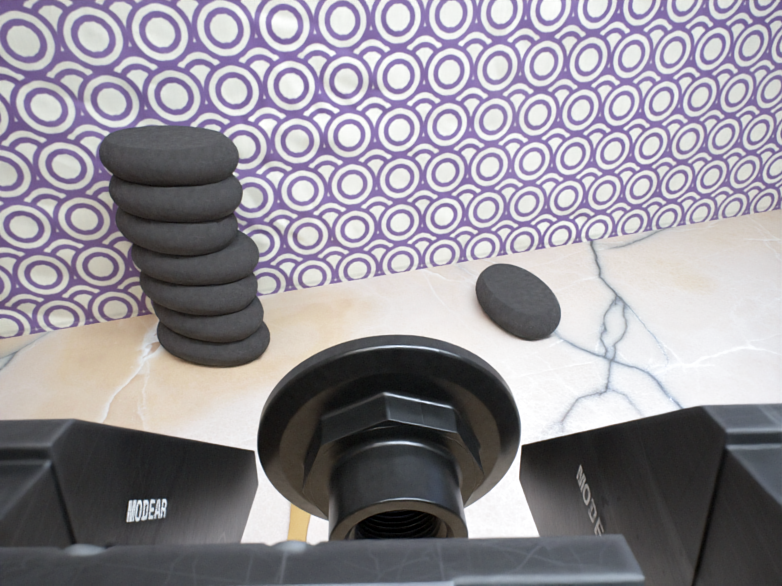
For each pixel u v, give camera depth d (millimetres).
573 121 688
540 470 128
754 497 54
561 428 497
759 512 53
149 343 617
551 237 772
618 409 515
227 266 516
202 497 105
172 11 514
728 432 58
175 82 545
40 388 559
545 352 587
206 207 484
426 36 588
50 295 621
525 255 763
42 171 554
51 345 619
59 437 59
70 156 554
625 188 763
